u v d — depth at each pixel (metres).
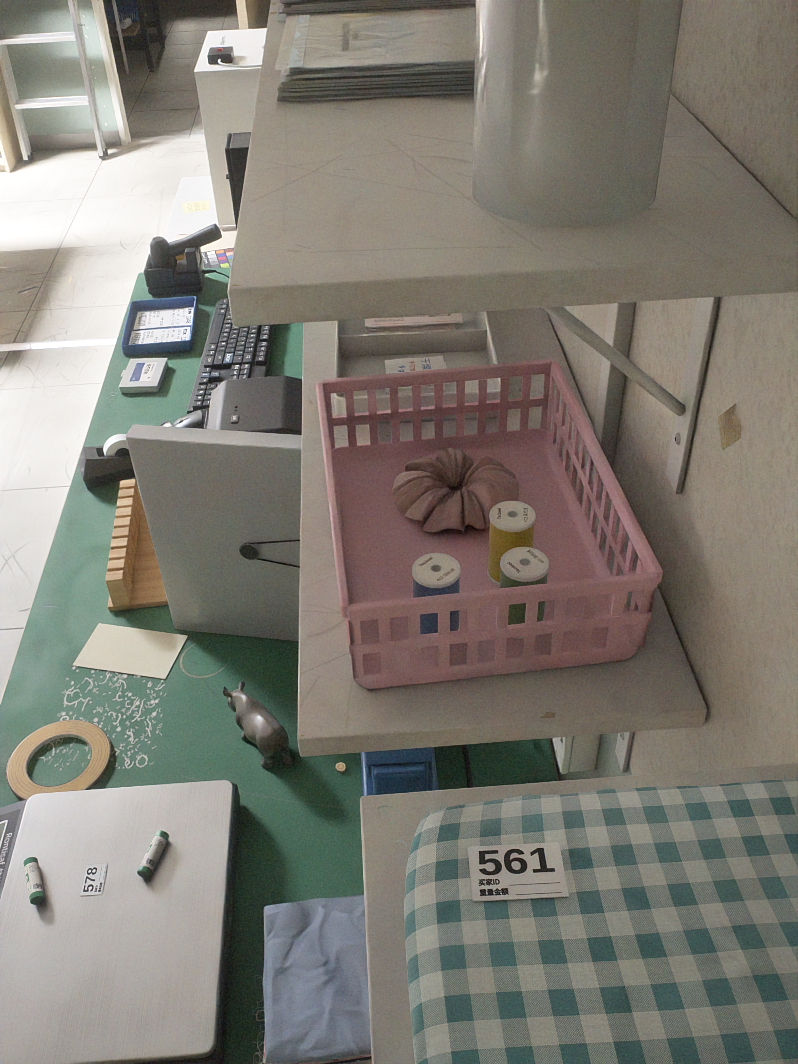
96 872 1.003
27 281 4.047
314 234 0.446
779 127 0.457
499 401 0.802
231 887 1.011
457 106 0.588
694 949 0.335
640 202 0.447
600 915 0.346
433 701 0.617
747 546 0.530
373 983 0.379
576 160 0.423
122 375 1.848
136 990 0.908
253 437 1.123
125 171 5.040
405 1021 0.367
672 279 0.415
